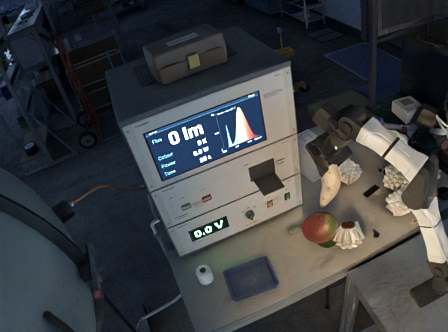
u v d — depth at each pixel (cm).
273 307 110.3
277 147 115.8
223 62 107.6
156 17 643.7
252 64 102.7
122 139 343.1
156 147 100.2
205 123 101.5
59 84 362.9
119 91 107.3
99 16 426.3
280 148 116.5
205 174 111.6
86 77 372.4
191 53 101.1
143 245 237.8
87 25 408.4
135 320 195.0
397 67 345.8
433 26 148.6
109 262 231.6
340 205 133.5
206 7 627.2
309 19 489.0
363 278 108.6
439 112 96.5
